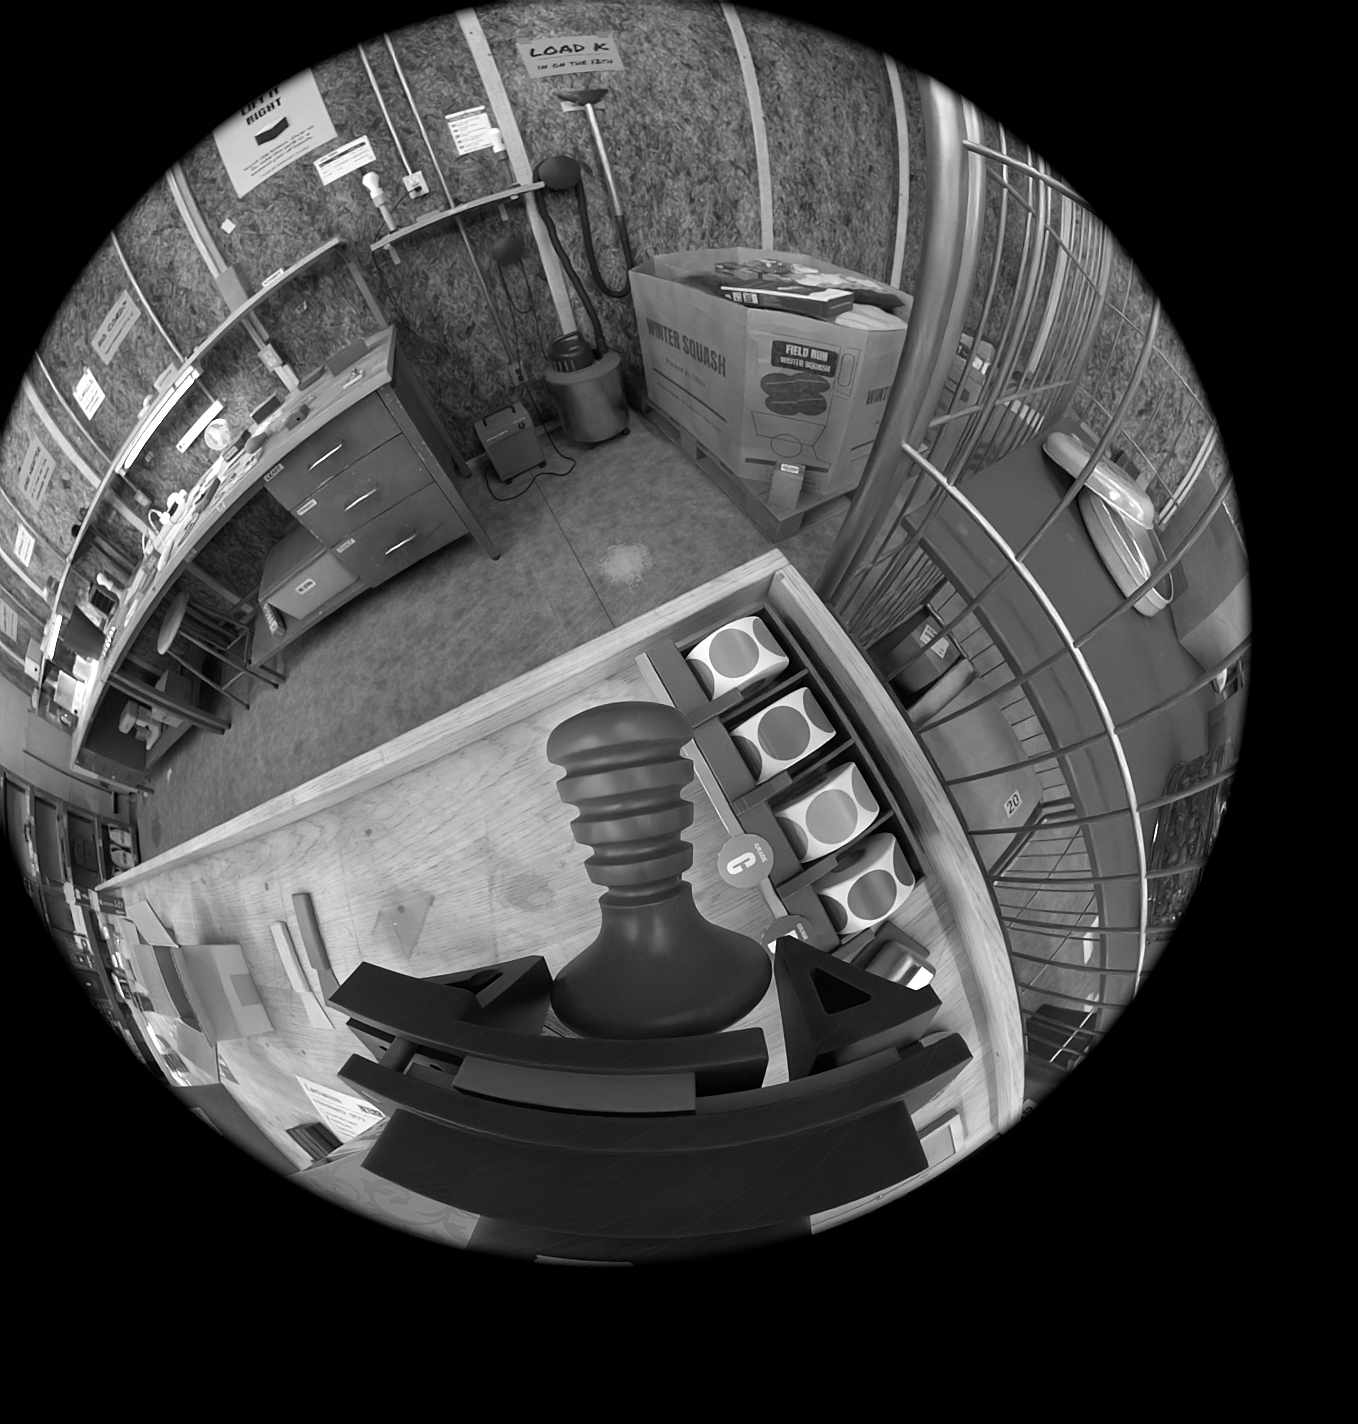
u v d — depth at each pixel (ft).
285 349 3.042
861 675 0.804
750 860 0.601
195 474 3.362
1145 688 0.341
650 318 3.964
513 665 4.338
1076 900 1.391
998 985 0.320
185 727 4.201
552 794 0.944
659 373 4.699
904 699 2.737
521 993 0.230
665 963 0.246
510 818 0.930
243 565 5.099
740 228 3.896
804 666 0.820
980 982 0.395
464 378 4.877
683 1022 0.189
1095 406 2.080
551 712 1.044
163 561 2.259
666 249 4.085
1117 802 0.287
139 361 1.391
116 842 3.058
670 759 0.335
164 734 4.279
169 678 4.022
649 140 2.291
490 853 0.893
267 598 3.769
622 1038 0.187
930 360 0.404
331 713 4.512
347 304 3.073
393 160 1.588
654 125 2.038
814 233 4.027
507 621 4.616
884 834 0.620
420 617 4.913
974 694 2.353
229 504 2.414
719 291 3.539
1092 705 0.427
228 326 1.889
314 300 2.752
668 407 5.082
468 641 4.594
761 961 0.252
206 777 4.448
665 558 4.616
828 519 4.476
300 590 4.051
